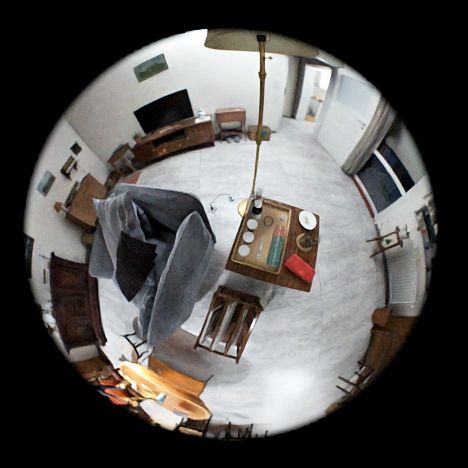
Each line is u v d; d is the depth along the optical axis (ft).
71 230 2.958
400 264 1.396
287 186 4.389
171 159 5.758
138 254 1.679
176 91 2.540
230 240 3.837
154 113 3.312
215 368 2.360
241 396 1.659
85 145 2.589
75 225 3.295
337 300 2.751
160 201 1.814
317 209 3.949
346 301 2.649
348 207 3.861
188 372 2.262
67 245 2.572
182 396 0.890
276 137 5.832
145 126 3.825
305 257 1.750
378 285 2.416
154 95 2.556
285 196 4.232
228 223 4.038
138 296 2.088
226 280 3.434
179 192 1.675
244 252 1.668
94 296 3.012
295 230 1.919
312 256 1.740
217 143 5.850
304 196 4.180
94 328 2.131
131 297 1.944
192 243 1.717
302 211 1.967
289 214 1.935
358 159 3.361
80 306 1.932
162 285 1.408
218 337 1.775
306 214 1.961
